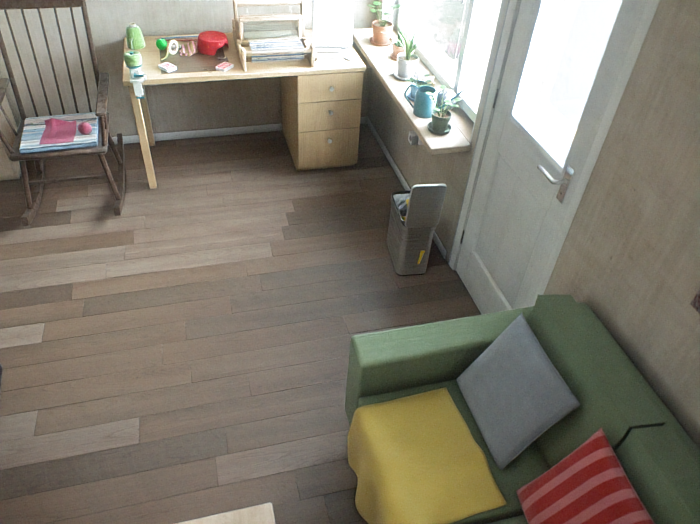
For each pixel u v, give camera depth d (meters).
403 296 3.131
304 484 2.321
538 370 1.857
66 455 2.359
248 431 2.482
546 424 1.818
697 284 1.633
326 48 3.646
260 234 3.451
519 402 1.875
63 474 2.299
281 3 3.448
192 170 3.907
